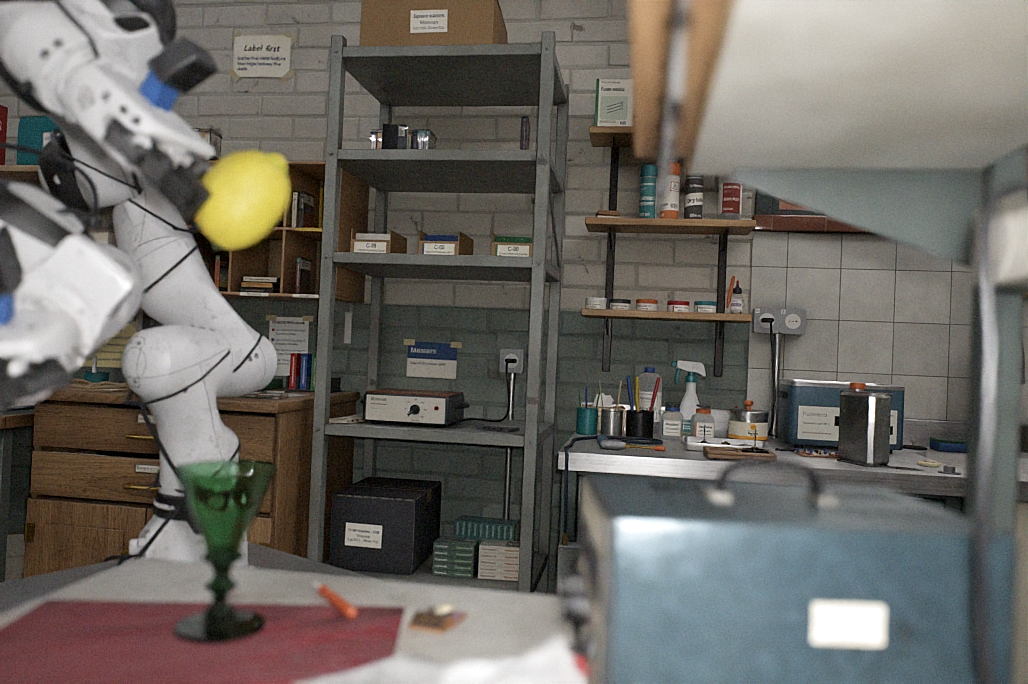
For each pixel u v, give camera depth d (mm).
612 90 2260
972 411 655
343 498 2079
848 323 2259
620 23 2388
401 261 2011
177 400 1102
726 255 2310
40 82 687
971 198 654
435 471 2446
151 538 1105
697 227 2196
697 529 438
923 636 438
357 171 2178
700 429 2060
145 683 508
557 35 2416
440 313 2453
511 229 2425
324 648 578
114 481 1984
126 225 1194
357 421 2102
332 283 2045
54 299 665
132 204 1187
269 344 1266
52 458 2012
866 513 487
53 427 2014
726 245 2310
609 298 2359
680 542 438
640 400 2241
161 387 1079
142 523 1970
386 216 2448
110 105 665
